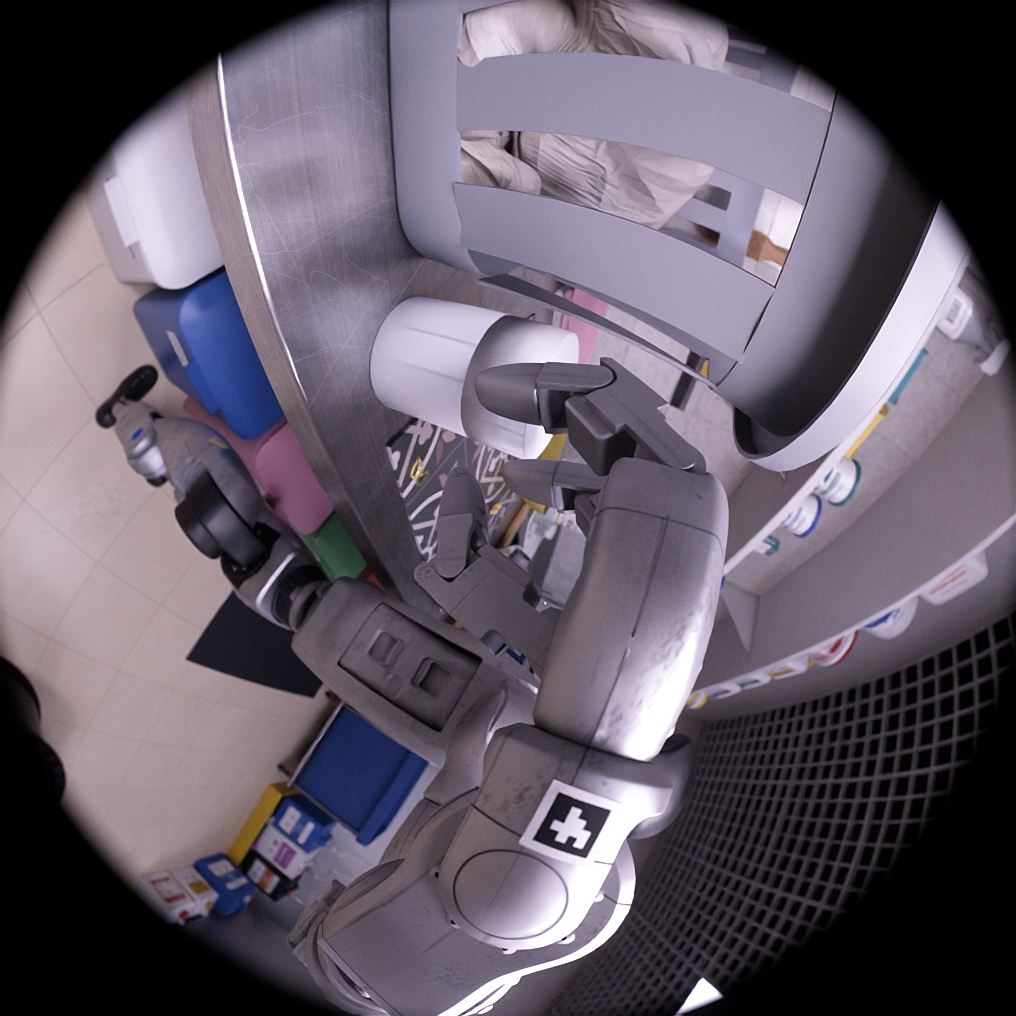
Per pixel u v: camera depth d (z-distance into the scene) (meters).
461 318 0.208
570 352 0.215
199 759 1.065
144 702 0.772
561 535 1.449
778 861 0.859
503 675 0.306
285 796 1.720
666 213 0.194
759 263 0.462
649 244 0.116
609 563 0.082
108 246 0.292
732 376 0.144
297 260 0.137
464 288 0.282
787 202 0.347
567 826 0.057
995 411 0.229
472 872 0.054
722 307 0.117
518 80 0.082
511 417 0.146
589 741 0.072
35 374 0.291
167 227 0.232
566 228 0.131
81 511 0.505
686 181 0.157
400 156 0.137
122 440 0.413
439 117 0.110
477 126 0.108
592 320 0.186
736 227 0.390
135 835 0.612
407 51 0.080
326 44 0.059
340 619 0.345
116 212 0.164
